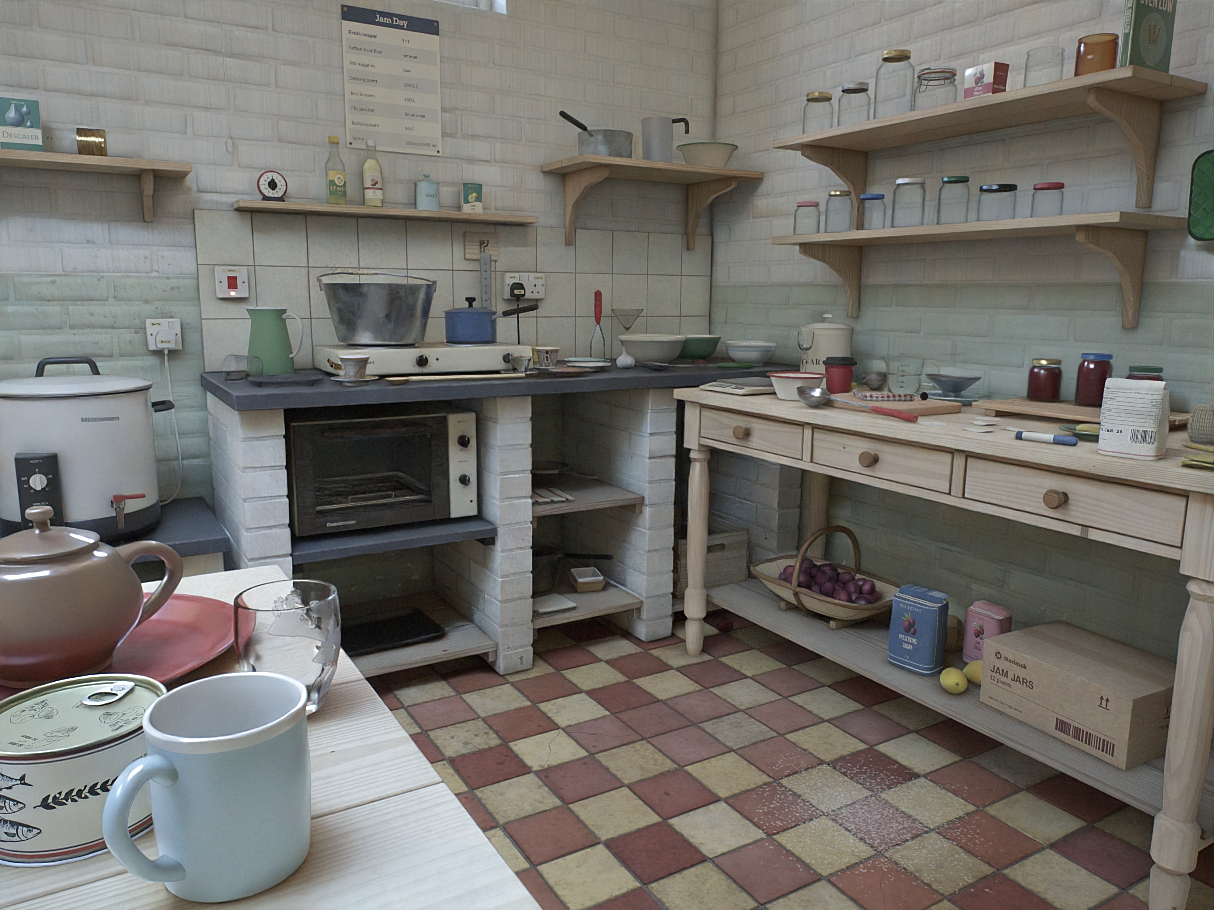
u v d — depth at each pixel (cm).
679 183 326.0
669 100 319.9
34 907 45.5
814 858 174.9
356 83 263.6
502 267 295.8
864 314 277.0
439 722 228.9
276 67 252.2
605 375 258.4
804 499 307.1
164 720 48.4
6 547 68.9
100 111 232.3
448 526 247.5
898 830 184.3
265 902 46.1
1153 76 178.7
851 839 181.1
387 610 280.5
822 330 262.8
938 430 184.5
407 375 252.8
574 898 162.6
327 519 230.4
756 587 278.1
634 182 317.9
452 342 261.4
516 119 291.6
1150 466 146.9
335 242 266.9
